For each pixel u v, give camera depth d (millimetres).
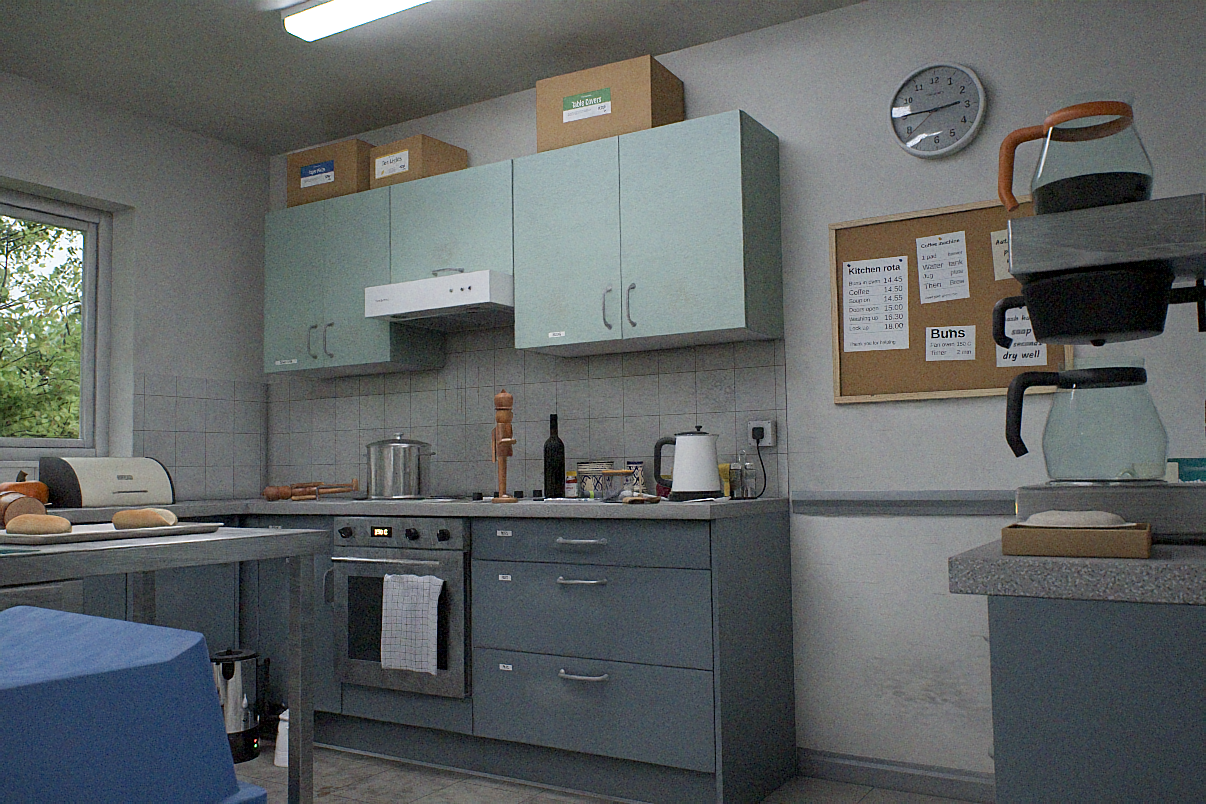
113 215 4270
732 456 3468
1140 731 998
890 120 3198
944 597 3083
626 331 3340
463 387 4109
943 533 3094
